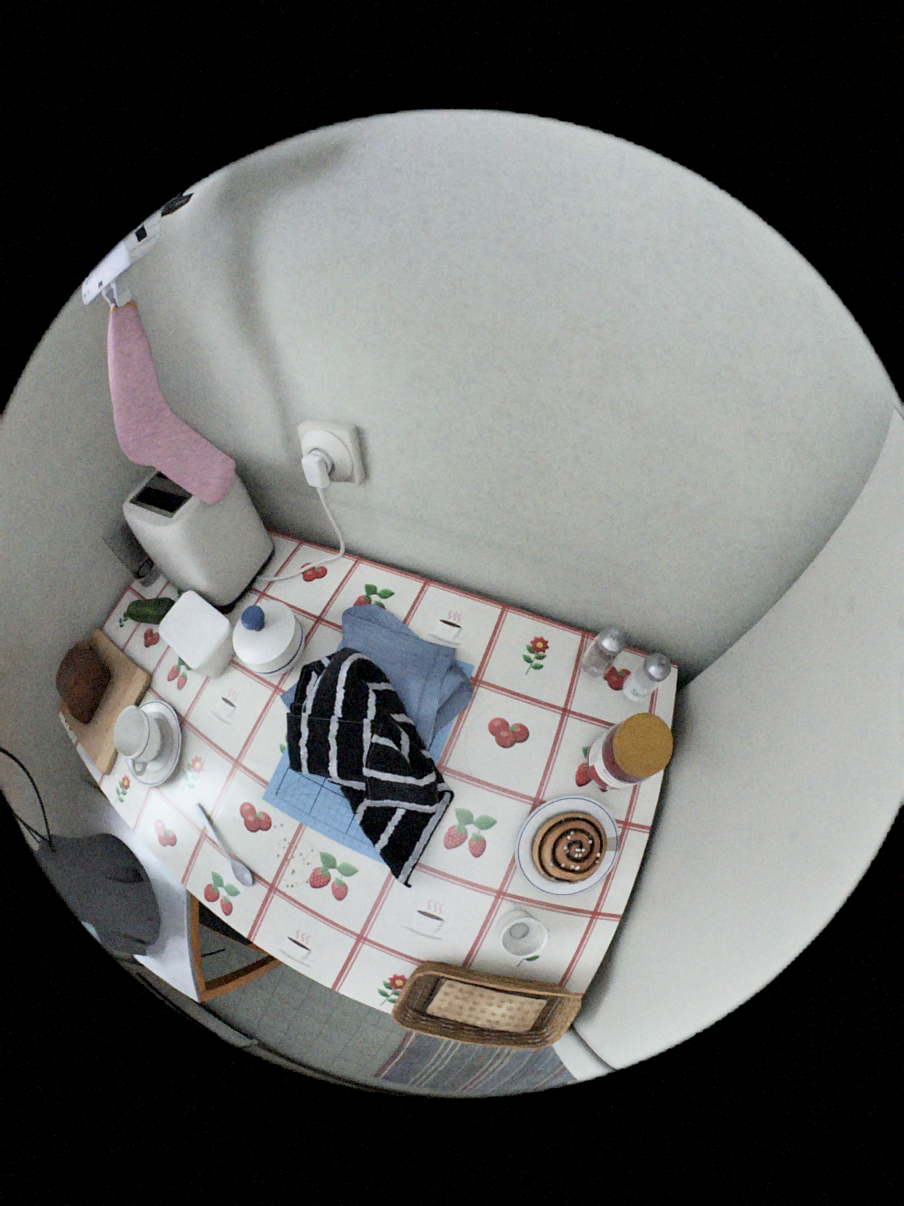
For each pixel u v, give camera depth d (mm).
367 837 339
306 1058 332
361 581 550
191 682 448
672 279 154
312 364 335
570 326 226
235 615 515
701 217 90
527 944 255
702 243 113
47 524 321
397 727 395
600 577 439
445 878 327
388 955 267
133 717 366
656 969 178
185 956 248
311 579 553
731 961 103
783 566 291
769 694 251
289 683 456
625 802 368
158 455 309
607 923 281
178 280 237
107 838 321
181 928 284
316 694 402
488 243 185
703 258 124
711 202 67
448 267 213
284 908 289
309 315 281
